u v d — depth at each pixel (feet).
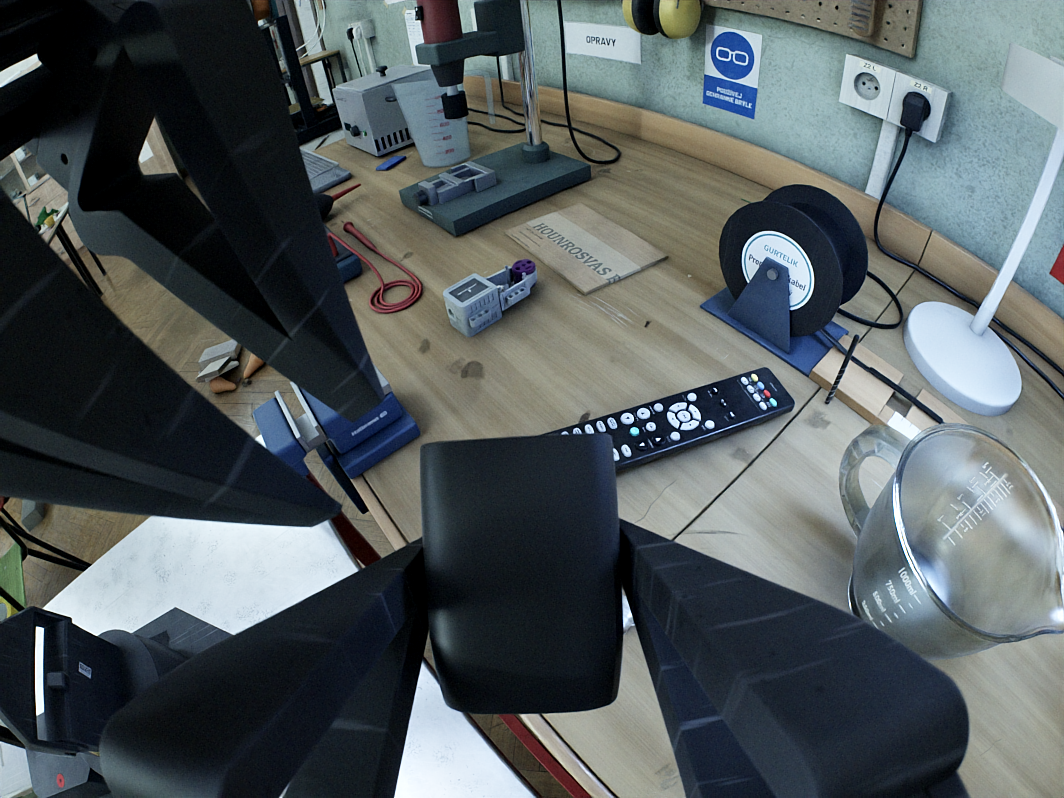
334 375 0.255
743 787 0.185
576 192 2.284
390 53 4.562
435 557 0.280
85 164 0.174
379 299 1.853
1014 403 1.214
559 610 0.269
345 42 5.221
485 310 1.619
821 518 1.117
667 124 2.507
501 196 2.127
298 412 5.399
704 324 1.600
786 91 1.900
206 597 1.218
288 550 1.313
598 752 0.846
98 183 0.202
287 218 0.204
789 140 2.071
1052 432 1.144
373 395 0.260
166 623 1.130
